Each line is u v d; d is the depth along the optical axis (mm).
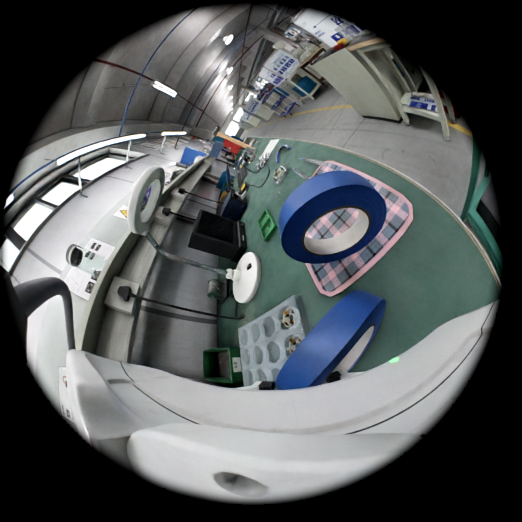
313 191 96
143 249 404
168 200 642
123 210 610
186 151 1404
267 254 371
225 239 489
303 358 65
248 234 528
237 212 669
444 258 50
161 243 478
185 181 872
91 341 131
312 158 292
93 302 166
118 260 286
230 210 656
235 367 302
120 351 184
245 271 402
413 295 79
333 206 100
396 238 110
